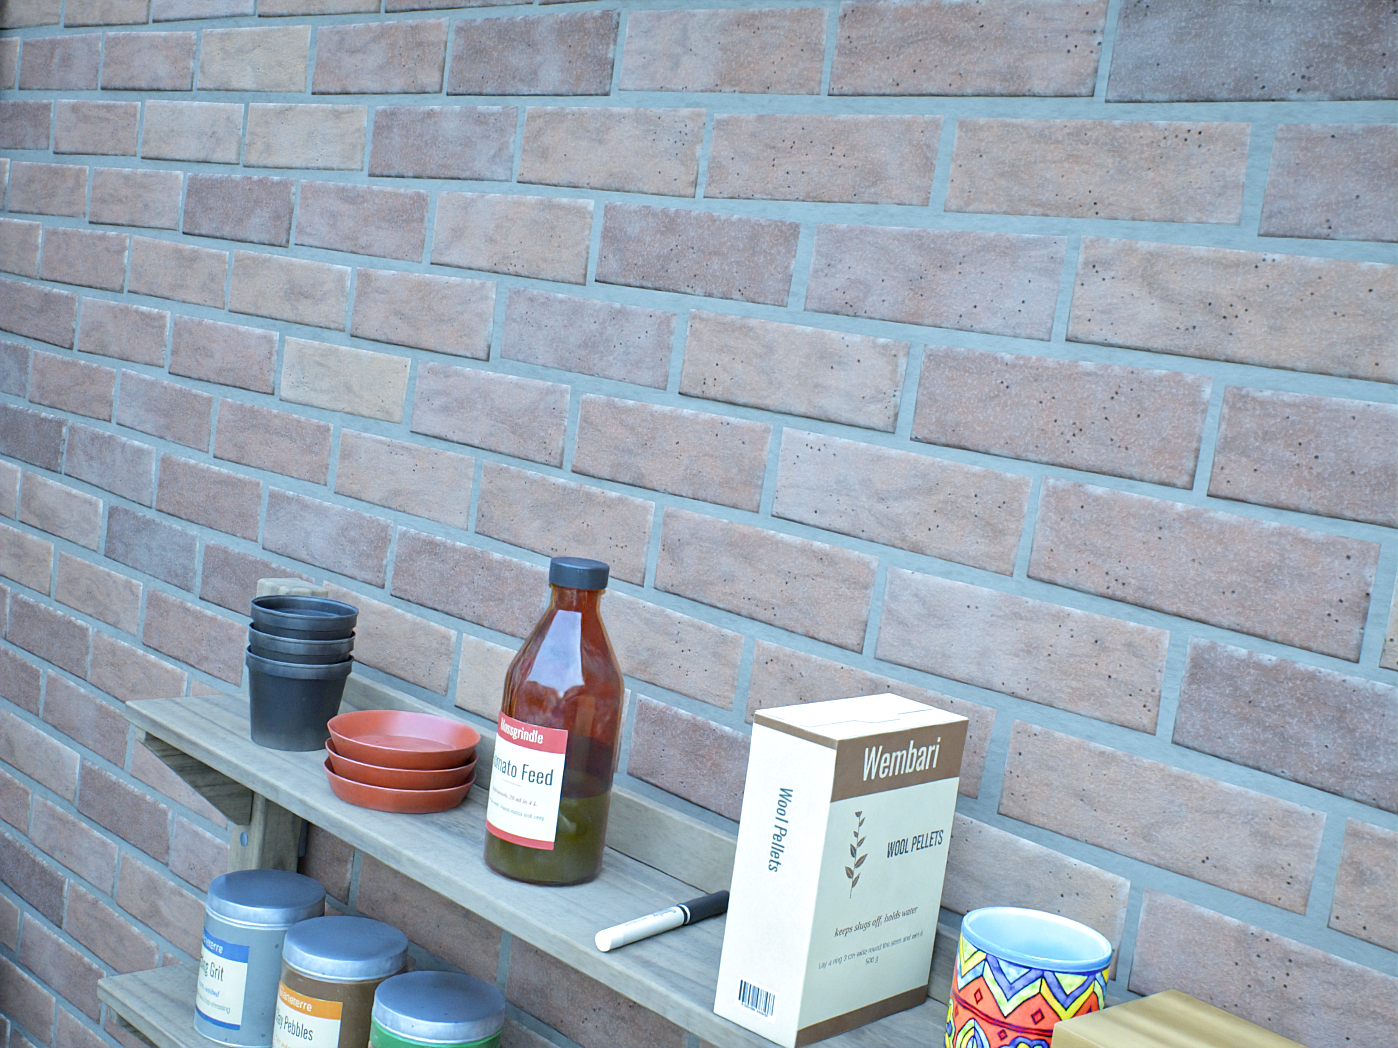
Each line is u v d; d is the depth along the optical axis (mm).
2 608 2149
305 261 1676
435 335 1522
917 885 1051
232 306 1769
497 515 1459
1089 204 1057
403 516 1558
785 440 1229
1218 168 997
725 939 1016
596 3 1383
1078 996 910
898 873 1032
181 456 1844
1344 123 945
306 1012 1374
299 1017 1377
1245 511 983
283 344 1704
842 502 1191
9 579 2141
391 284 1570
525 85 1439
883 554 1168
